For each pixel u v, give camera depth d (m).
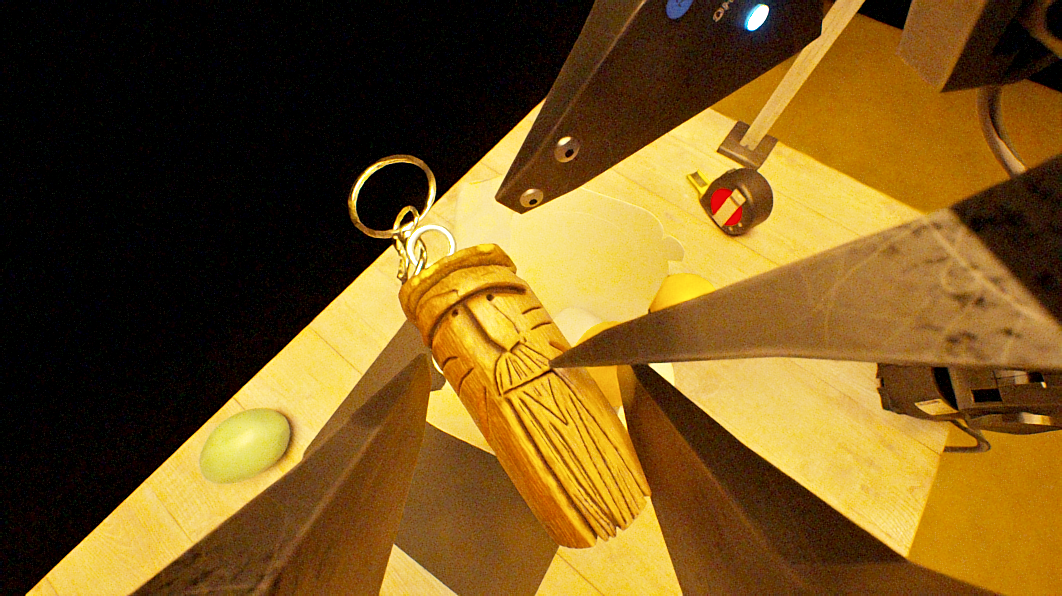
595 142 0.081
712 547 0.060
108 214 0.253
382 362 0.385
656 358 0.054
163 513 0.337
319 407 0.371
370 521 0.067
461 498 0.337
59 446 0.318
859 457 0.350
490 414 0.081
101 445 0.348
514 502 0.336
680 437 0.066
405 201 0.489
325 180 0.373
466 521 0.330
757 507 0.052
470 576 0.315
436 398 0.242
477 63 0.446
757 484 0.056
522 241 0.297
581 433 0.079
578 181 0.090
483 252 0.087
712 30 0.070
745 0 0.068
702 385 0.377
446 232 0.096
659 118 0.084
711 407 0.368
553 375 0.081
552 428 0.079
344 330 0.402
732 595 0.056
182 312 0.335
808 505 0.052
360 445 0.065
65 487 0.344
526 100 0.577
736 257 0.432
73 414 0.311
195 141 0.268
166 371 0.357
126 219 0.262
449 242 0.096
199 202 0.293
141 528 0.333
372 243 0.485
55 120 0.210
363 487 0.064
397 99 0.385
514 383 0.079
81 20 0.197
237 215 0.323
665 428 0.071
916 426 0.360
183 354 0.360
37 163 0.214
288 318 0.444
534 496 0.081
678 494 0.069
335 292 0.484
